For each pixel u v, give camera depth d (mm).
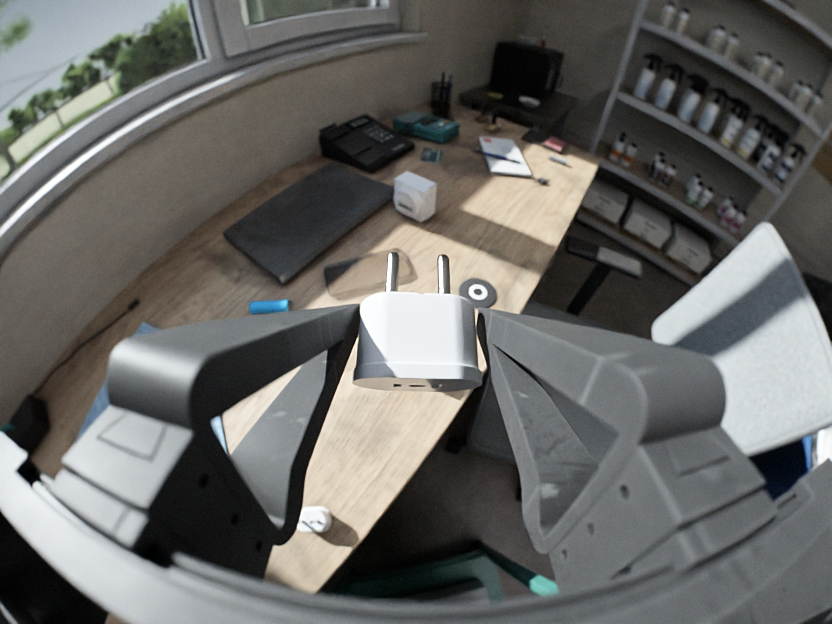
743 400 333
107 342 415
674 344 584
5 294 242
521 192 705
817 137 610
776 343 294
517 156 796
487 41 1171
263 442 62
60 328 381
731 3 544
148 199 478
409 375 81
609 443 617
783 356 272
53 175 290
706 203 1206
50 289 339
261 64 534
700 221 1239
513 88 1326
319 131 717
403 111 1005
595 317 1394
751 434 289
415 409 397
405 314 91
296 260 513
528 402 74
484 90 1309
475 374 87
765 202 1075
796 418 214
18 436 224
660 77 1108
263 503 54
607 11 1018
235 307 479
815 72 421
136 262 515
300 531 294
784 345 275
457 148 827
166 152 462
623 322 1381
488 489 949
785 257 304
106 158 339
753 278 380
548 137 910
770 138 799
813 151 559
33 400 280
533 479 59
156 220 519
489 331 94
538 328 64
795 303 268
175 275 518
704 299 513
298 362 61
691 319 542
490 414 667
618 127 1485
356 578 665
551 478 58
